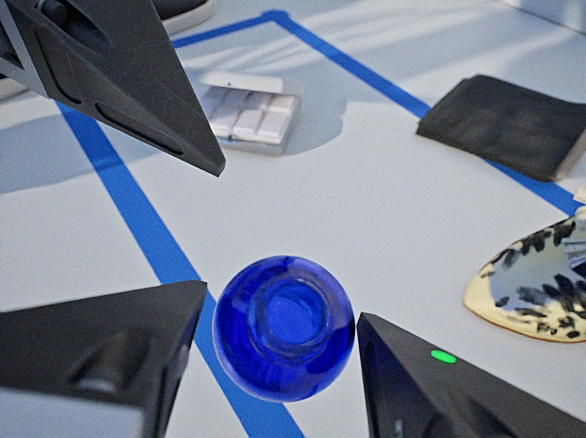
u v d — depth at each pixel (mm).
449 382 80
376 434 91
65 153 380
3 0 105
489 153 356
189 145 122
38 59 121
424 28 537
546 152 352
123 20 119
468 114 391
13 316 68
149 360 63
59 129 404
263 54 497
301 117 413
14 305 277
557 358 250
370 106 425
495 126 378
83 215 330
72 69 117
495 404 74
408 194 342
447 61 482
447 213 327
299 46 510
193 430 226
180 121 122
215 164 125
